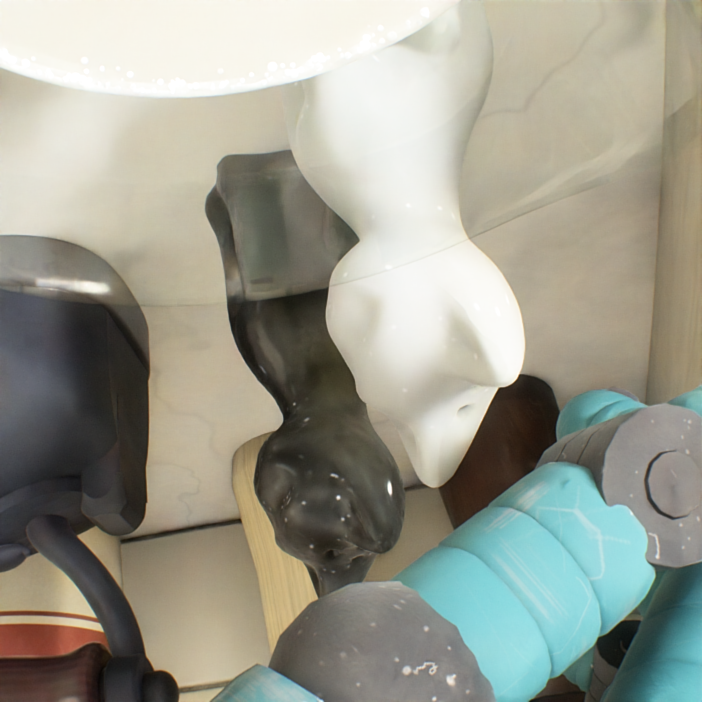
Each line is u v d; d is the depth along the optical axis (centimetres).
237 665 47.1
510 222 32.2
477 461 39.7
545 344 39.3
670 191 29.4
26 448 28.2
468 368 16.9
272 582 41.0
